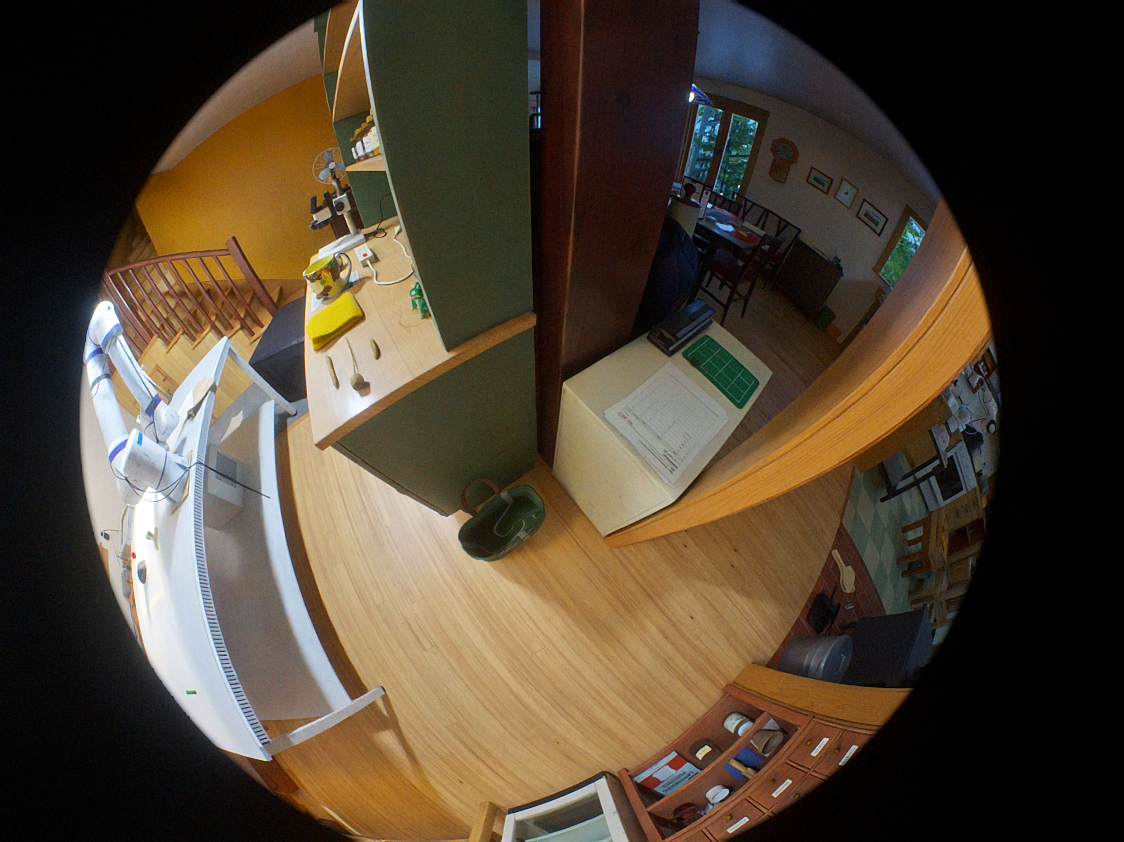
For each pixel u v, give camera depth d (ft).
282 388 4.450
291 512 3.660
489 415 2.328
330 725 1.028
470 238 1.082
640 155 0.930
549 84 0.574
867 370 0.394
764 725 1.047
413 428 1.804
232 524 2.670
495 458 3.067
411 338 1.619
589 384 2.151
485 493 3.737
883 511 3.154
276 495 3.084
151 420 0.957
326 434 1.265
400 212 0.792
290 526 3.520
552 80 0.548
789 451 0.741
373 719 1.940
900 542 2.492
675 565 3.429
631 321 2.275
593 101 0.594
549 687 2.565
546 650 2.875
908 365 0.234
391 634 2.848
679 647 2.755
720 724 1.707
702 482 1.597
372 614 2.973
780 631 2.537
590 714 2.291
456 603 3.198
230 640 1.481
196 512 1.168
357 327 1.719
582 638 2.958
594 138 0.764
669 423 1.959
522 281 1.487
